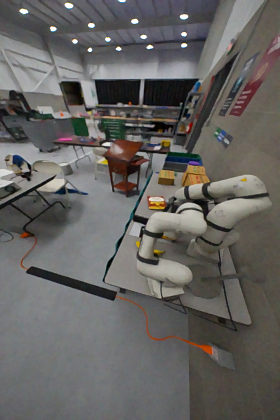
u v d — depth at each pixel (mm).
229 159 1049
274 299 433
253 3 2060
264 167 653
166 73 21260
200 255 601
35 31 15116
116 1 11504
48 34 15835
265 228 545
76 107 14287
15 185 1060
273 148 633
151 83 5148
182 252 662
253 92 994
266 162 650
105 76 23435
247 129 919
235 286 542
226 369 525
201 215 372
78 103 15893
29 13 13226
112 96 5825
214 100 2693
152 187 1177
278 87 732
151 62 20656
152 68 21181
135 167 1770
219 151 1313
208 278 495
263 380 396
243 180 350
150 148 2229
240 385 456
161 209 931
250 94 1031
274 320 415
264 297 466
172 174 1219
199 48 18237
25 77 15517
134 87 5360
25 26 14194
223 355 518
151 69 21298
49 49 16917
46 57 17036
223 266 609
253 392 412
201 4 11571
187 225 343
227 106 1488
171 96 5337
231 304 492
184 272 348
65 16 13702
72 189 2158
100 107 6168
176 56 19549
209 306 486
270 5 1170
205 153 1801
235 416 442
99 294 1038
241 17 2585
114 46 19988
